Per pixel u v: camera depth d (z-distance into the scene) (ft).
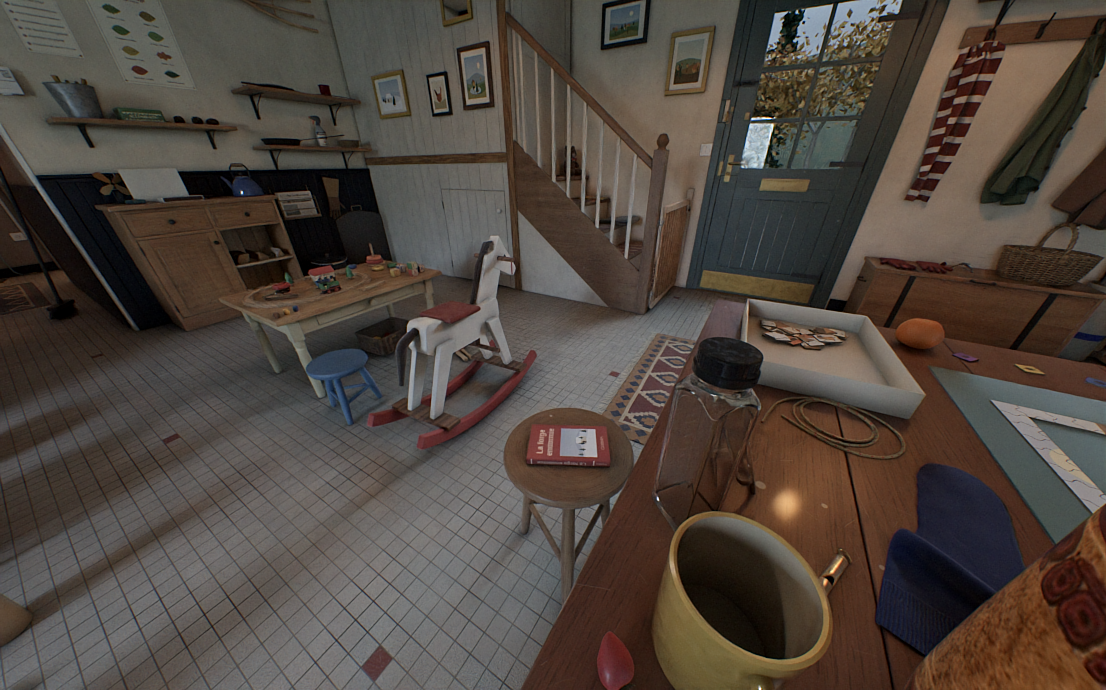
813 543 0.957
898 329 2.021
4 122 5.785
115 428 4.837
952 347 2.003
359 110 10.381
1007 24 5.482
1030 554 0.917
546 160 9.444
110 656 2.538
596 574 0.890
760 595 0.732
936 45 6.009
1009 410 1.446
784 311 2.287
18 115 5.880
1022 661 0.407
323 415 5.077
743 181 8.458
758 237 8.846
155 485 3.952
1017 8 5.395
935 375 1.714
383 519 3.566
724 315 2.441
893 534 0.977
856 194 7.479
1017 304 6.056
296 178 9.673
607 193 10.345
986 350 1.970
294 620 2.761
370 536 3.401
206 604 2.859
